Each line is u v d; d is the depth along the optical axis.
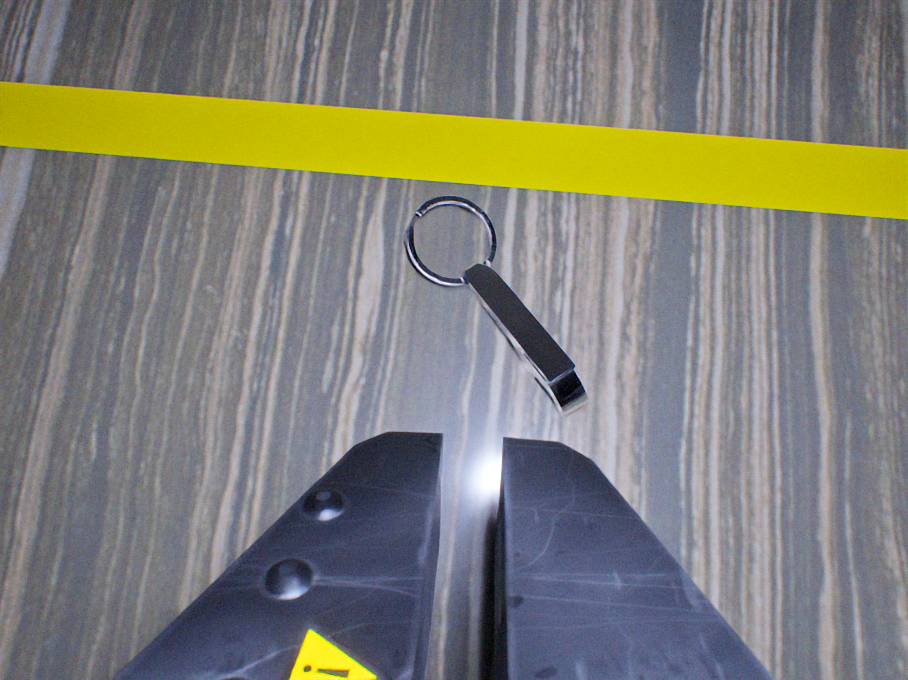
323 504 0.096
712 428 0.222
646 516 0.216
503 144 0.251
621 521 0.097
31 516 0.223
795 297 0.232
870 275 0.233
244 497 0.222
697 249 0.238
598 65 0.259
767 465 0.218
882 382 0.224
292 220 0.247
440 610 0.211
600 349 0.230
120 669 0.210
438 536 0.119
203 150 0.256
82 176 0.255
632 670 0.074
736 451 0.220
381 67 0.262
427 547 0.090
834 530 0.212
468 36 0.264
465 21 0.266
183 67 0.266
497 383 0.228
